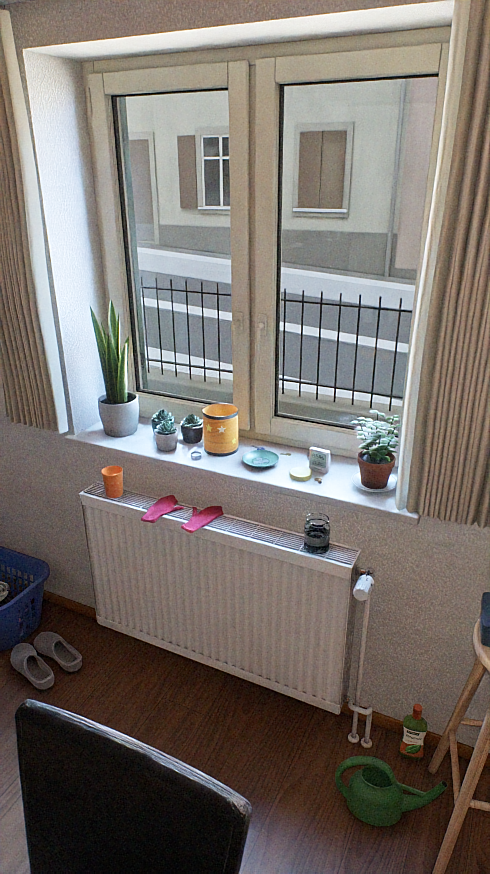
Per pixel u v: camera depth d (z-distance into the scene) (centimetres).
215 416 199.9
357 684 193.5
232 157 180.8
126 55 183.3
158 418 217.5
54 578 262.9
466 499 153.6
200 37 158.5
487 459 149.9
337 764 195.6
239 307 198.8
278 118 173.7
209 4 145.5
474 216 128.9
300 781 190.3
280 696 220.8
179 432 224.7
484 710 187.9
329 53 158.8
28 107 178.8
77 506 237.8
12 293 196.9
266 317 195.4
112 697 220.9
